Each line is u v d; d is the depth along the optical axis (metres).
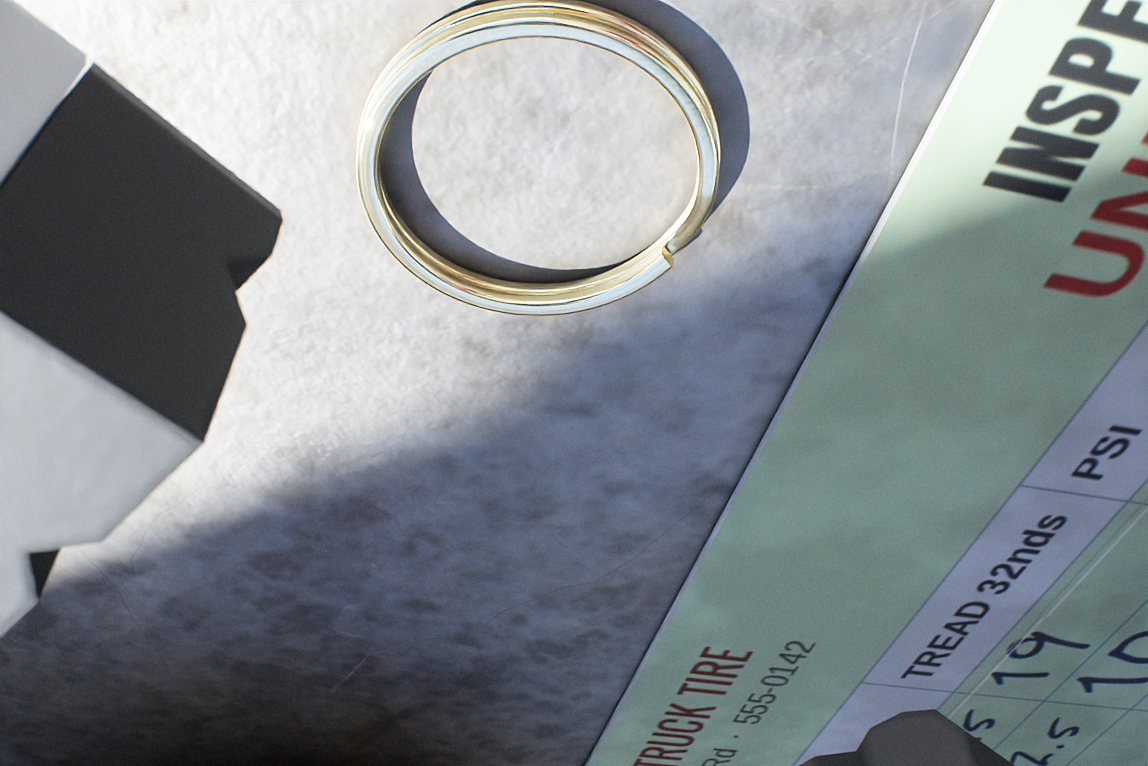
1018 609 0.149
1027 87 0.095
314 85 0.094
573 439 0.125
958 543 0.139
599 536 0.138
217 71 0.093
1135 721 0.172
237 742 0.172
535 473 0.129
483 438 0.125
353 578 0.143
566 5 0.088
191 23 0.090
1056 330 0.114
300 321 0.112
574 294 0.108
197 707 0.164
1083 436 0.126
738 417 0.124
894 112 0.097
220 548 0.138
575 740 0.173
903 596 0.147
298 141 0.098
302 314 0.112
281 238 0.105
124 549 0.138
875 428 0.124
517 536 0.137
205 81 0.094
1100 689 0.165
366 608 0.147
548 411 0.122
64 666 0.156
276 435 0.124
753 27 0.091
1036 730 0.173
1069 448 0.127
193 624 0.149
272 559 0.140
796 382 0.119
